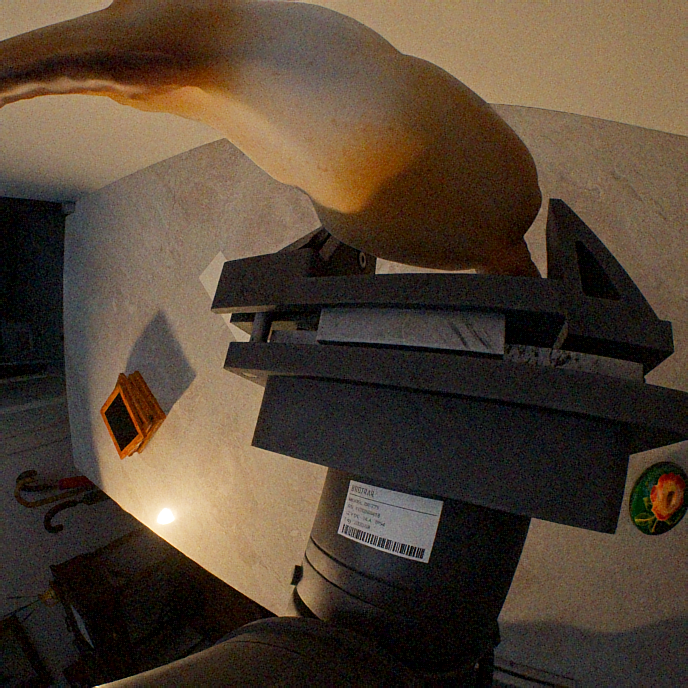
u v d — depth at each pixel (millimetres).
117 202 587
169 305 542
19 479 1076
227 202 425
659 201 104
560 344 61
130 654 1364
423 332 58
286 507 469
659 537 147
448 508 53
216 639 2009
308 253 76
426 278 57
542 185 187
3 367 3370
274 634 54
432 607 51
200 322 504
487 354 50
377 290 63
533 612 253
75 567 1330
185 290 511
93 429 821
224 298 92
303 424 73
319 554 72
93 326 724
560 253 56
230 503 543
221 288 94
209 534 597
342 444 66
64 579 1239
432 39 135
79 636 1352
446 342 55
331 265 83
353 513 66
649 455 160
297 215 365
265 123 57
